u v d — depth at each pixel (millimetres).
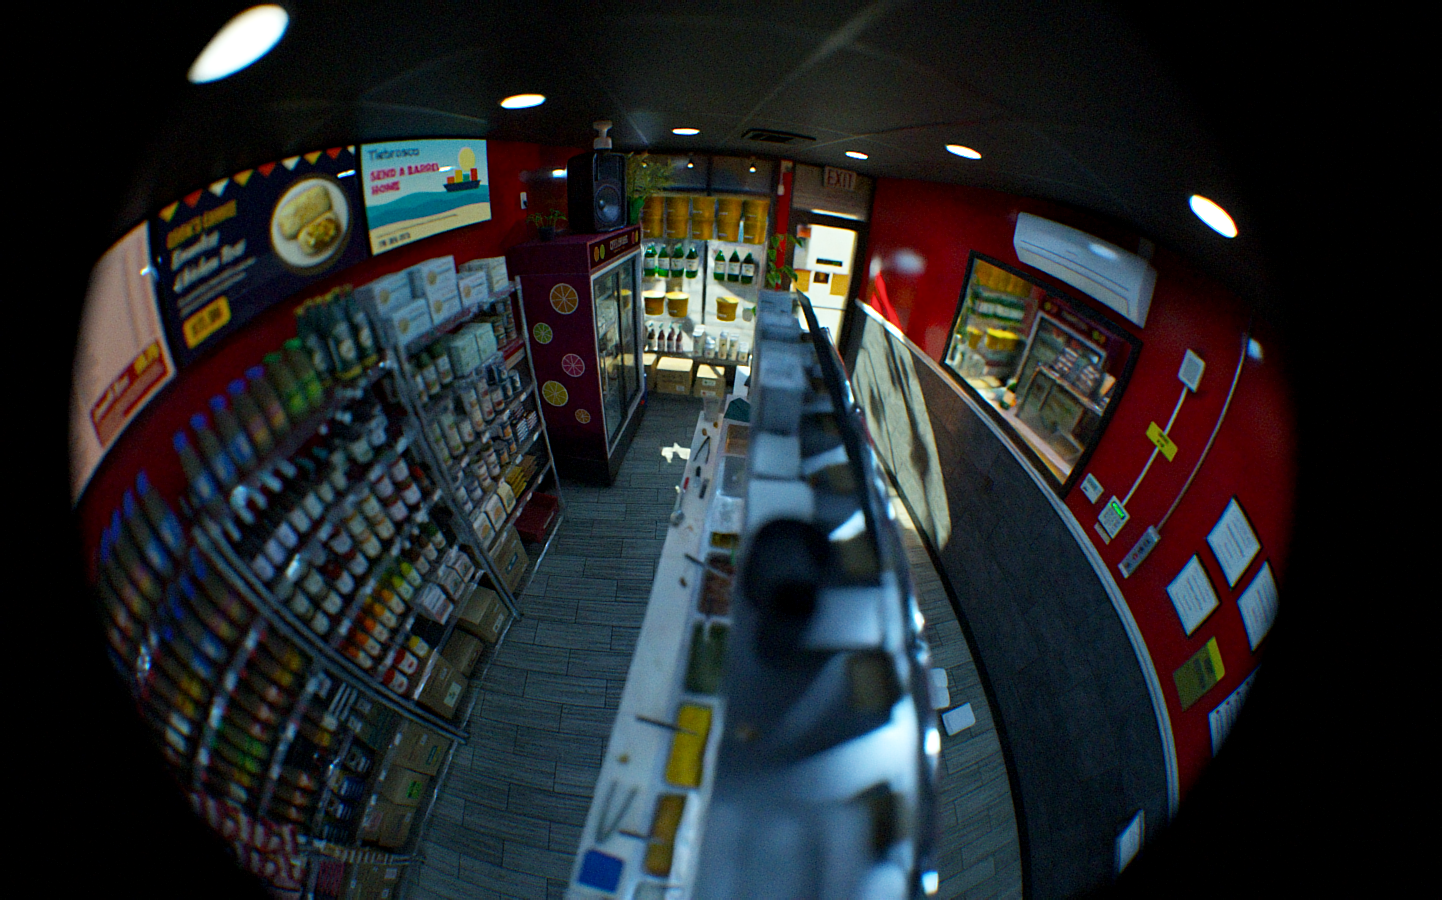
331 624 1033
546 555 2643
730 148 2721
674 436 3863
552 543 2736
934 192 2264
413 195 1164
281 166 485
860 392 4062
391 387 1279
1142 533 780
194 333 372
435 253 1512
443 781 1233
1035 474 1587
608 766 905
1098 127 245
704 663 1261
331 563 893
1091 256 901
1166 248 477
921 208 2498
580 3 357
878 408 3650
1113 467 1014
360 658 918
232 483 485
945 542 2456
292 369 725
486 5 282
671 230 3206
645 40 570
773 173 3212
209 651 284
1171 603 496
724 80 888
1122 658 698
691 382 4390
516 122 1287
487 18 329
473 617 1766
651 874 604
